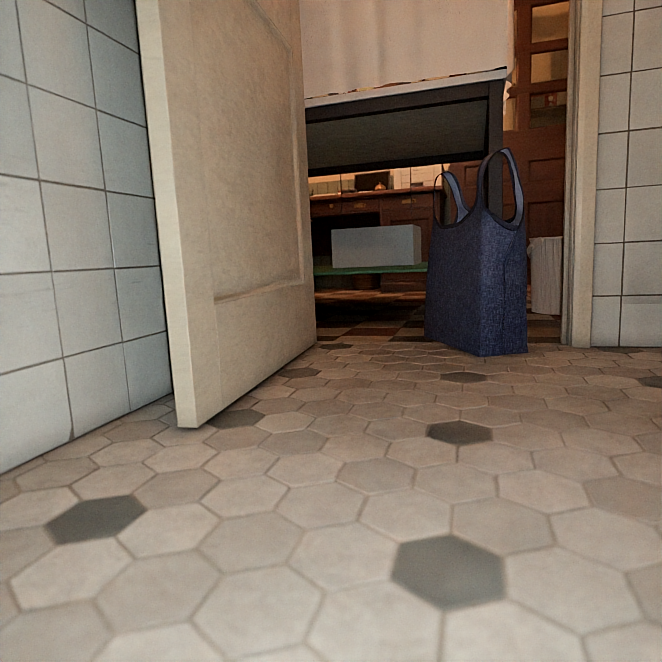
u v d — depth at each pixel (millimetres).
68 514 601
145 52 778
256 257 1164
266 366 1199
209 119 939
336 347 1598
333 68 1751
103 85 929
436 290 1612
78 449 813
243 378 1064
